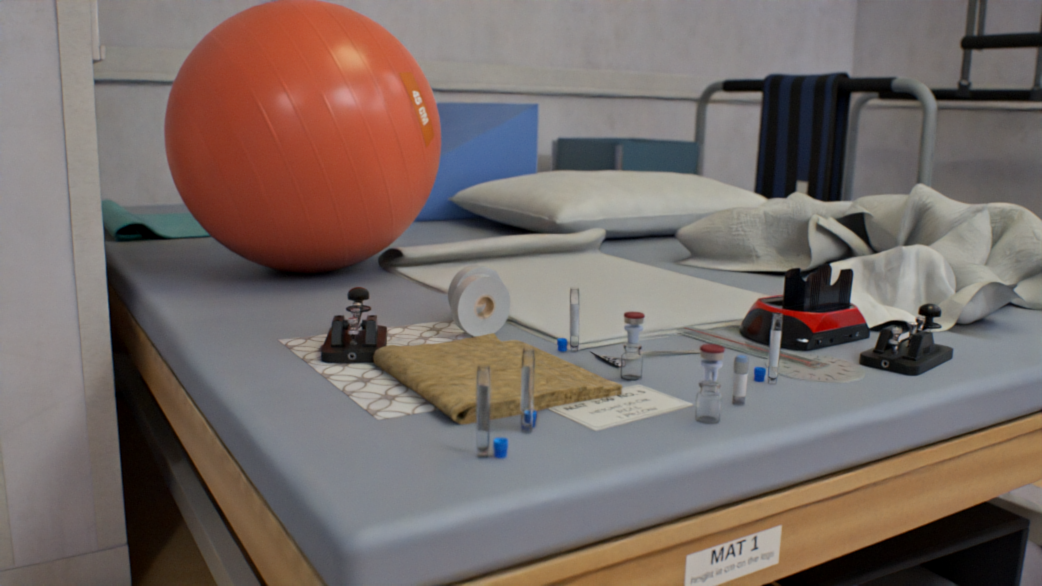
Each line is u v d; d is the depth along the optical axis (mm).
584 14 3156
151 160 2491
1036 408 1035
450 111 2619
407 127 1349
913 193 1454
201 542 1430
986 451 1008
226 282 1403
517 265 1589
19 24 1200
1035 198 3287
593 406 850
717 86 3065
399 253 1587
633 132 3366
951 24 3514
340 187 1298
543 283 1434
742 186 3717
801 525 850
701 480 747
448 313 1228
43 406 1305
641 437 776
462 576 639
